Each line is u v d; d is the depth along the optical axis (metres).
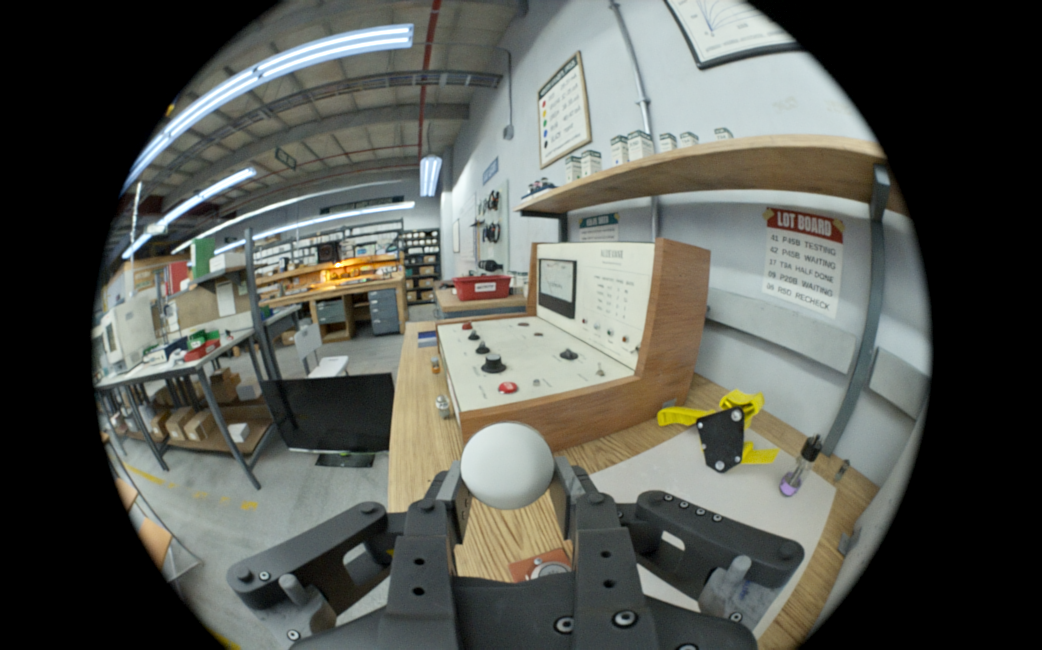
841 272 0.185
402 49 1.267
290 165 1.784
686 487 0.270
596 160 0.621
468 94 2.531
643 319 0.404
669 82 0.389
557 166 1.123
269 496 0.923
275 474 1.104
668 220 0.624
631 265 0.410
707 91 0.303
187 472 0.674
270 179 3.359
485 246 2.577
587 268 0.536
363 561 0.055
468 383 0.410
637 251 0.389
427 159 2.946
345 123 2.328
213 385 1.343
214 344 0.796
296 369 2.685
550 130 1.071
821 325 0.236
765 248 0.361
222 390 1.395
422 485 0.306
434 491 0.087
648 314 0.365
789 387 0.340
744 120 0.263
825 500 0.128
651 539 0.058
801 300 0.297
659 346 0.377
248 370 2.546
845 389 0.194
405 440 0.393
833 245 0.188
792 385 0.332
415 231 5.791
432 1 0.536
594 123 0.777
